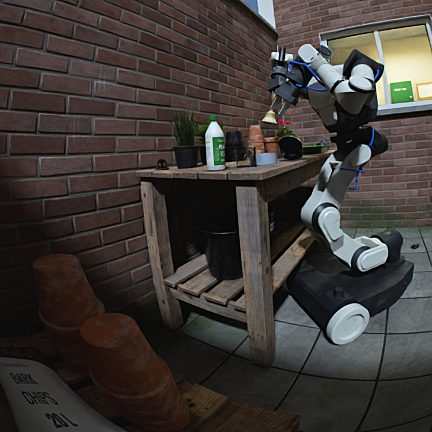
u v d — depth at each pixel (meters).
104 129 0.912
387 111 2.127
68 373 0.295
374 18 2.225
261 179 0.718
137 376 0.238
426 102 2.020
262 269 0.731
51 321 0.347
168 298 0.951
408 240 1.714
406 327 0.759
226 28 1.821
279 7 2.751
